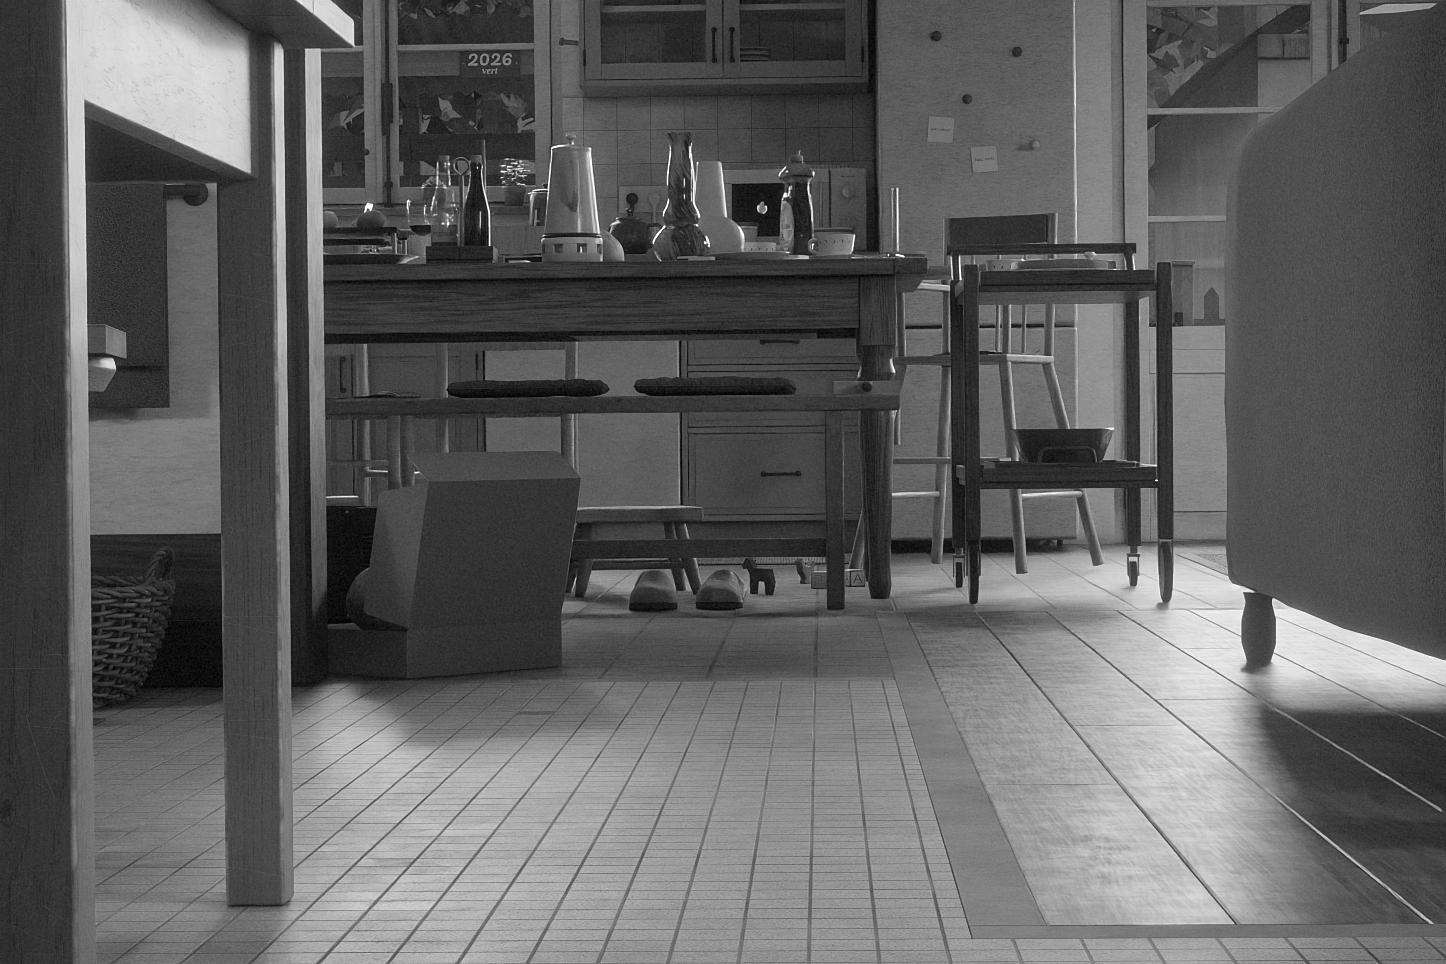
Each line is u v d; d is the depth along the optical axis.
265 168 2.492
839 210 9.632
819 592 7.224
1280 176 4.230
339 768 3.532
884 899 2.510
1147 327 10.071
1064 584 7.477
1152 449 10.083
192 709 4.310
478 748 3.740
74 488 1.812
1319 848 2.786
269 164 2.492
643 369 9.470
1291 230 4.117
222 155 2.339
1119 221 10.076
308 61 4.689
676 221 7.064
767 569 7.134
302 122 4.658
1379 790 3.221
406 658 4.806
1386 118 3.455
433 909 2.481
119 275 4.613
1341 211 3.725
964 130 9.381
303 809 3.150
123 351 2.896
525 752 3.688
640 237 9.556
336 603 6.220
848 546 9.519
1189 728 3.916
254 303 2.494
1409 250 3.337
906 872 2.661
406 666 4.806
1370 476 3.559
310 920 2.431
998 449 9.397
